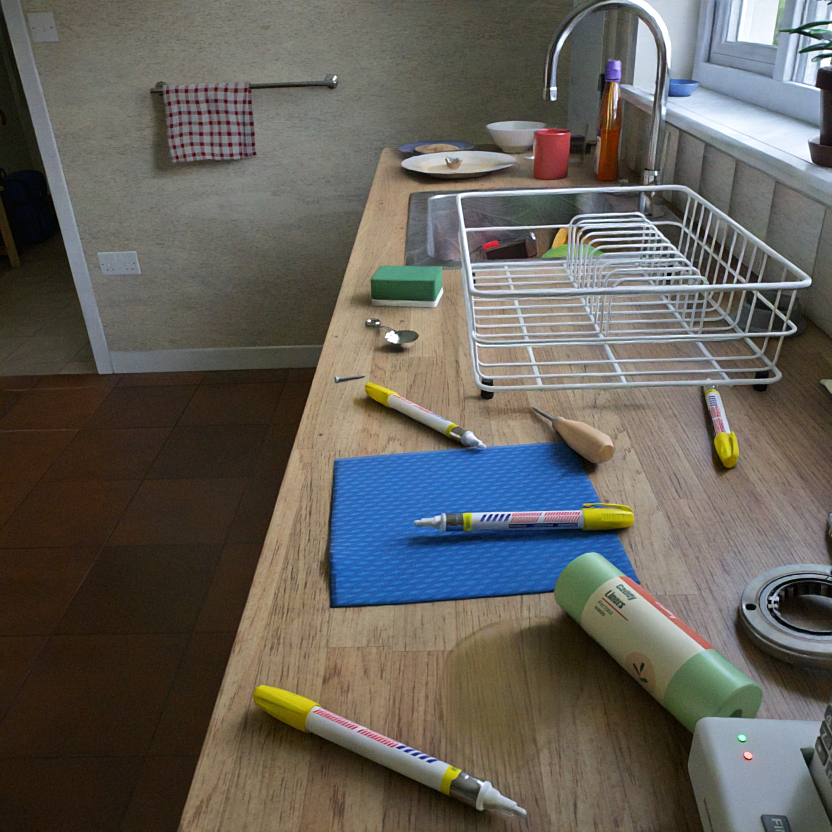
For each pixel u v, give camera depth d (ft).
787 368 2.719
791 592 1.660
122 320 9.802
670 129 4.806
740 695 1.323
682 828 1.249
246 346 9.954
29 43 8.227
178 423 8.836
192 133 8.407
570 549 1.880
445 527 1.913
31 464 8.160
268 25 8.147
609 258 3.884
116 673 5.535
